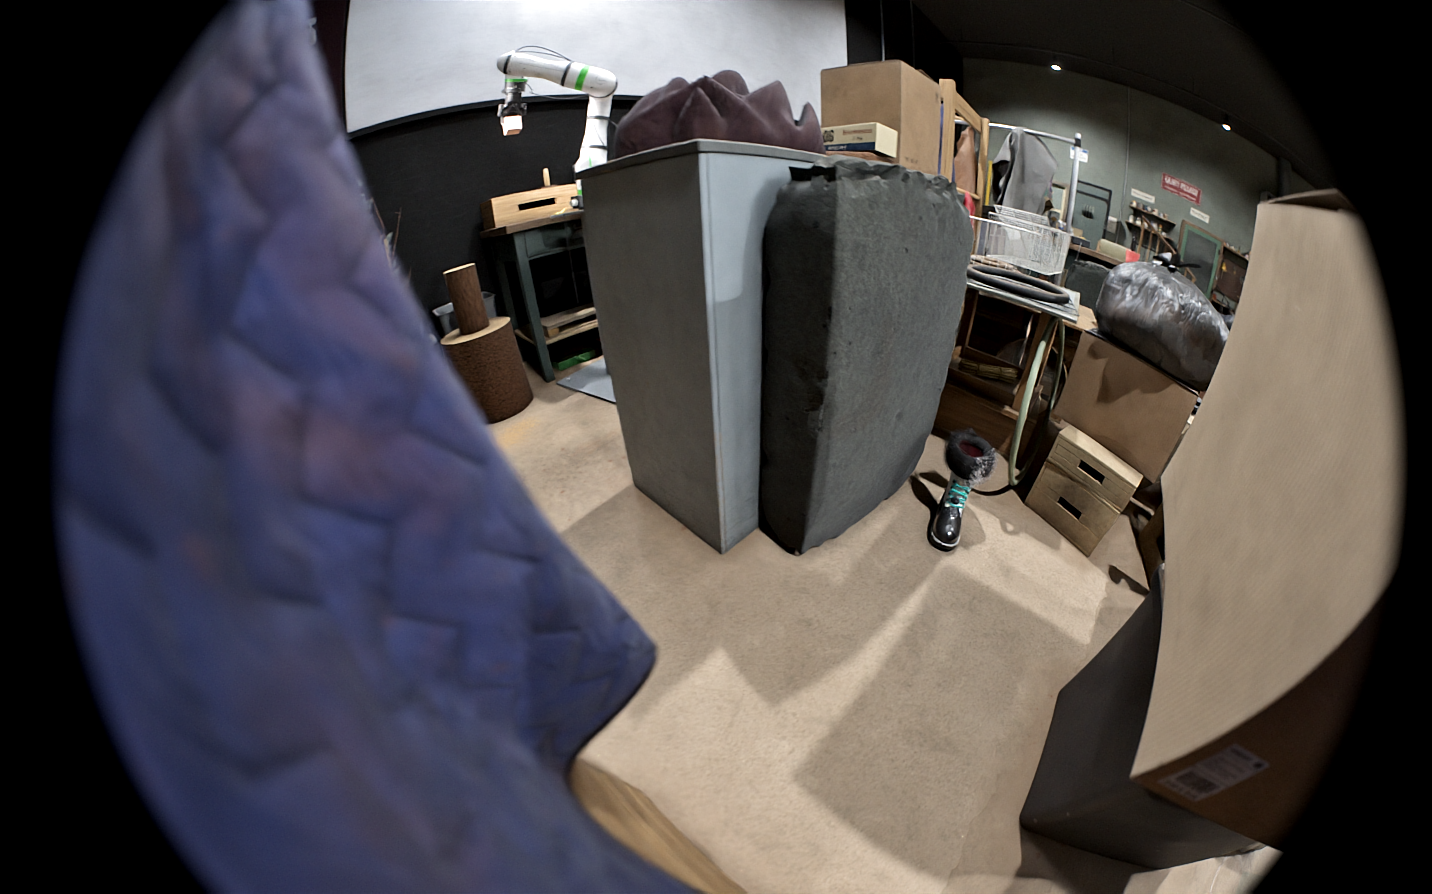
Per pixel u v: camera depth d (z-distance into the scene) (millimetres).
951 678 734
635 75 1831
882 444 985
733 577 1007
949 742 618
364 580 107
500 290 1988
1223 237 2538
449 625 146
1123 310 705
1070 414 989
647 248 698
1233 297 2848
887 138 838
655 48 1781
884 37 3036
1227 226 2352
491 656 169
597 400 1801
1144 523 999
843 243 560
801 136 649
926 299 795
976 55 4167
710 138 608
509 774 139
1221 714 94
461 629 152
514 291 2118
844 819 528
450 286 1368
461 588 150
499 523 170
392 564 120
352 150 1019
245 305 55
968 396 1323
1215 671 127
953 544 1009
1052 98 3805
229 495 51
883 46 3085
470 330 1499
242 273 51
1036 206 1663
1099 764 326
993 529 1077
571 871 98
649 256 705
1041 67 3519
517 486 196
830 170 523
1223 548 187
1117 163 3631
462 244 1752
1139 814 204
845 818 530
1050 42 2567
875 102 934
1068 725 503
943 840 456
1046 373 1511
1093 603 806
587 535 1133
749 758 644
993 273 1118
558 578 213
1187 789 100
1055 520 1039
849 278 608
